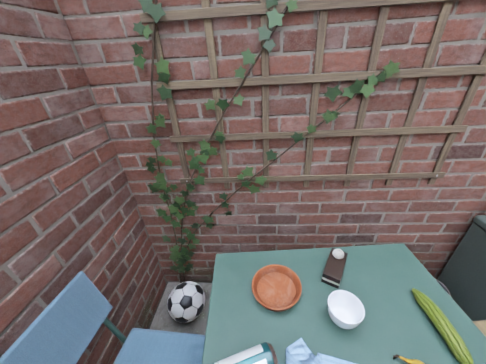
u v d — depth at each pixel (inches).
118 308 39.37
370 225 46.16
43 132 26.44
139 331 31.97
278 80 31.73
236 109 35.04
